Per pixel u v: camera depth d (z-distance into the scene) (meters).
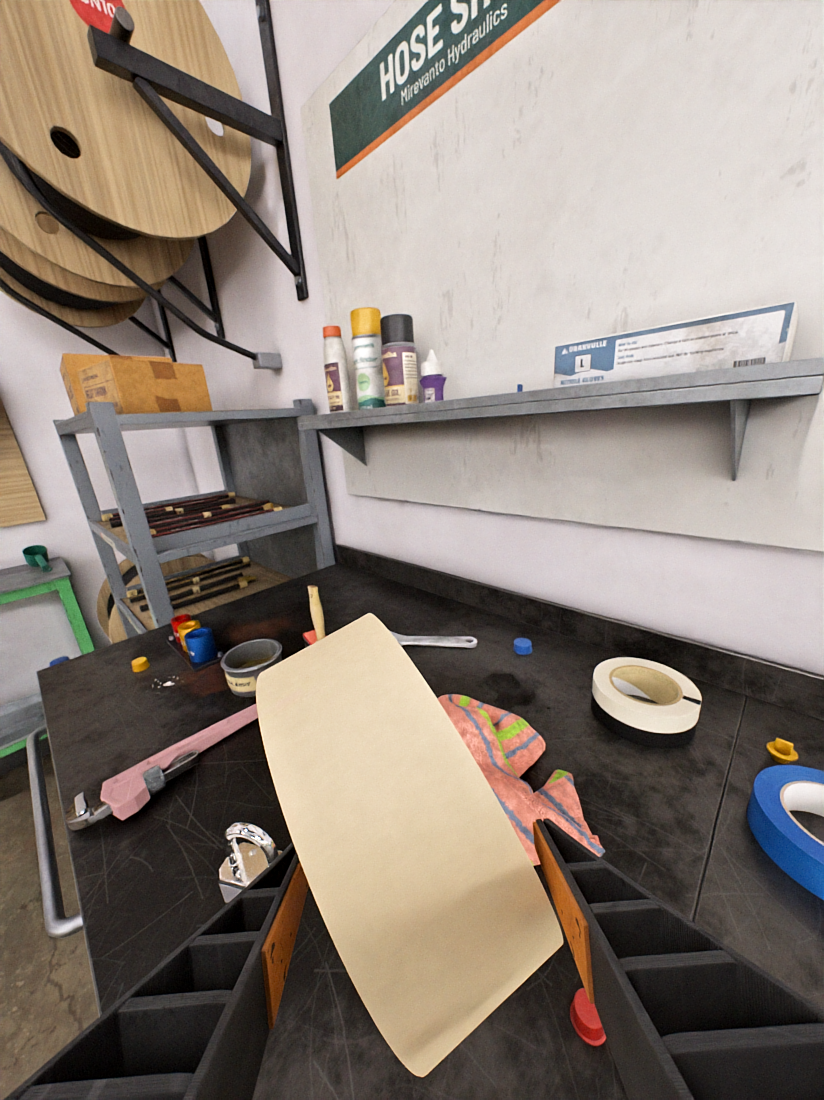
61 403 1.599
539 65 0.530
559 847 0.111
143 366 0.865
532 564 0.766
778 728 0.500
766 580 0.524
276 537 1.461
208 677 0.691
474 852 0.097
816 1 0.371
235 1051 0.070
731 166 0.435
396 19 0.646
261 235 0.923
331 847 0.094
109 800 0.440
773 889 0.339
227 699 0.631
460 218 0.662
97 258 1.056
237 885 0.328
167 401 0.912
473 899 0.096
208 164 0.816
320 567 1.231
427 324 0.764
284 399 1.220
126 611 1.257
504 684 0.616
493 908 0.097
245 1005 0.074
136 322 1.623
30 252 1.078
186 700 0.636
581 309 0.574
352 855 0.094
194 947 0.085
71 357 0.978
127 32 0.682
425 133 0.664
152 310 1.758
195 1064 0.073
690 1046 0.059
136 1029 0.072
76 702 0.651
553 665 0.654
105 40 0.678
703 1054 0.059
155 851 0.407
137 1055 0.073
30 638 1.657
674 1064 0.057
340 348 0.838
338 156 0.802
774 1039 0.059
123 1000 0.074
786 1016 0.066
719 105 0.429
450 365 0.753
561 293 0.586
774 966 0.294
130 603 1.336
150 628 1.149
